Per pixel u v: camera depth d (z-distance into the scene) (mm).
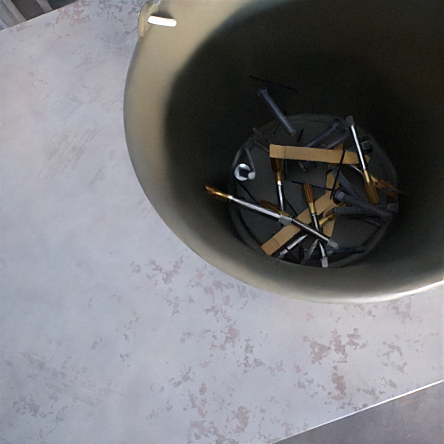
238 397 488
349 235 514
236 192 545
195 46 380
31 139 604
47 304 541
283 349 496
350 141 544
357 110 529
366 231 513
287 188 538
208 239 296
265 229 528
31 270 555
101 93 610
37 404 511
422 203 440
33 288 548
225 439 479
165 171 323
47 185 583
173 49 358
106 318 528
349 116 511
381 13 401
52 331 532
